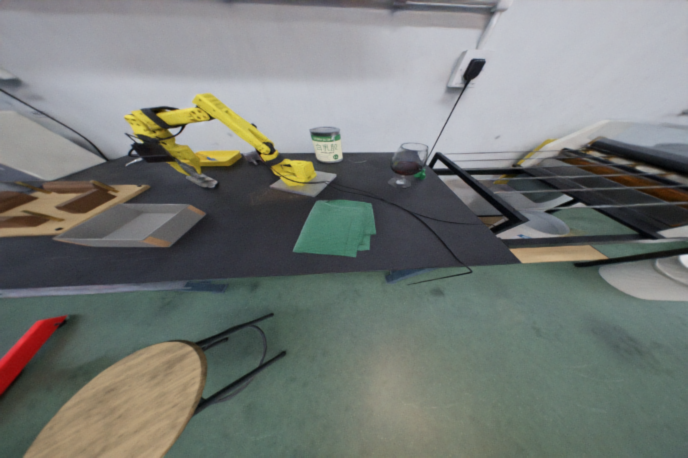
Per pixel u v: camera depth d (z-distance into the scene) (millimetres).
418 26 359
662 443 541
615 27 377
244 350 707
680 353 723
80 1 307
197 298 868
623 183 518
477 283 957
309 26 351
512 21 360
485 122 577
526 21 361
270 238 302
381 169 537
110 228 302
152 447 283
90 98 449
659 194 456
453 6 336
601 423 571
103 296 868
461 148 678
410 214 361
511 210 331
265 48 378
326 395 611
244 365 670
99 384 339
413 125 572
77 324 770
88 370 652
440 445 531
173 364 364
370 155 633
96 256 266
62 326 763
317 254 276
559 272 1020
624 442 541
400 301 872
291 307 841
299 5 325
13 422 553
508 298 893
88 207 336
